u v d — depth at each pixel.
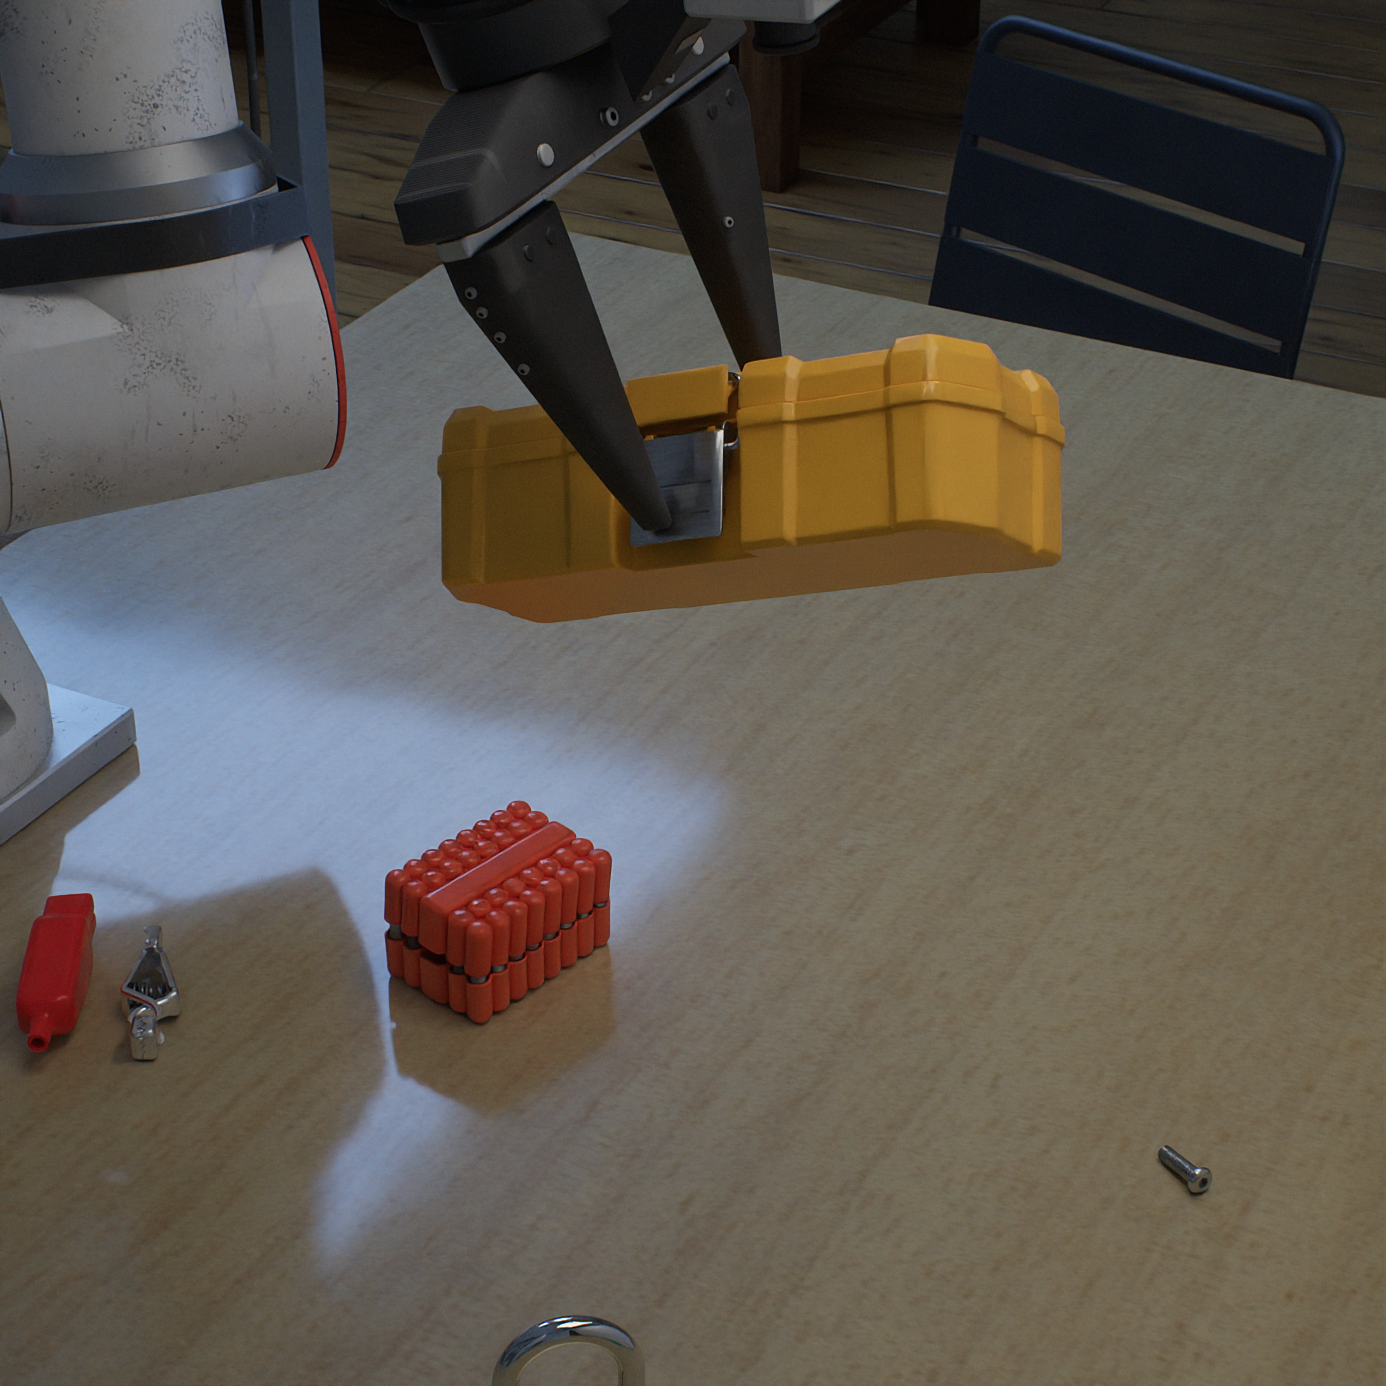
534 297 0.741
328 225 2.798
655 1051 1.108
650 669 1.350
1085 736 1.302
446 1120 1.072
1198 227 2.497
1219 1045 1.112
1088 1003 1.134
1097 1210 1.031
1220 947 1.166
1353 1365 0.966
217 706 1.321
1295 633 1.381
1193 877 1.208
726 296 0.823
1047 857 1.220
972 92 2.639
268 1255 1.010
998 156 2.631
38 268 1.155
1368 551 1.452
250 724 1.308
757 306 0.825
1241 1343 0.975
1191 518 1.481
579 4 0.738
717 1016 1.126
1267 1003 1.135
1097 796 1.260
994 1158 1.055
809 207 4.265
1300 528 1.472
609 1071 1.097
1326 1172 1.049
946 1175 1.047
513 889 1.122
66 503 1.189
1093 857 1.220
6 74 1.171
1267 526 1.474
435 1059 1.103
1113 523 1.476
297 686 1.336
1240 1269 1.006
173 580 1.421
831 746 1.294
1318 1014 1.129
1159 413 1.586
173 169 1.159
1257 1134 1.067
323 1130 1.067
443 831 1.235
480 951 1.101
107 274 1.160
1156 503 1.495
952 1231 1.022
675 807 1.251
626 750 1.290
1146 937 1.172
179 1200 1.034
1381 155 4.455
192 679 1.341
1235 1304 0.991
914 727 1.308
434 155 0.736
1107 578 1.427
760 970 1.152
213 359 1.182
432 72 4.761
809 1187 1.041
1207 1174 1.036
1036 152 2.601
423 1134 1.065
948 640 1.374
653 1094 1.086
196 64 1.167
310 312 1.197
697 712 1.318
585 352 0.758
